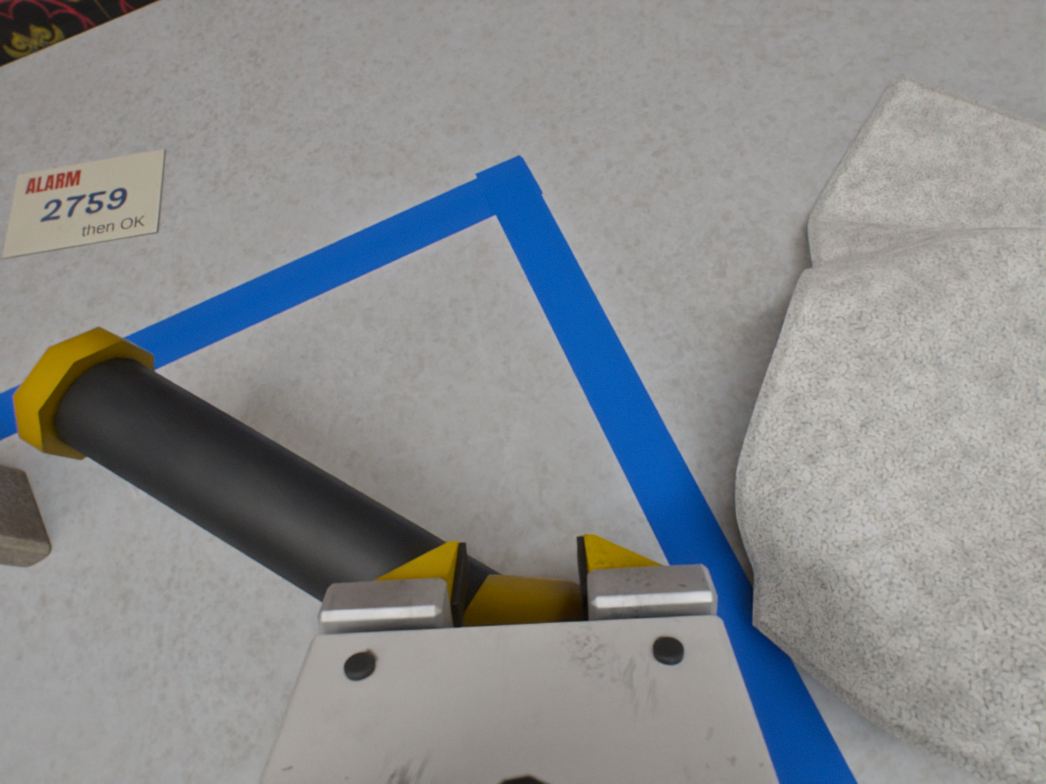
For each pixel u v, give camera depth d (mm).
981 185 310
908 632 188
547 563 276
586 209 333
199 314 336
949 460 209
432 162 353
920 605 189
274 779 115
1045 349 217
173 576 291
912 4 355
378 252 337
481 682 130
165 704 273
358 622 151
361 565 194
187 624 283
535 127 353
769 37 357
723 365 297
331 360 319
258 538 199
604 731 119
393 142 360
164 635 283
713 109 345
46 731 274
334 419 308
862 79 342
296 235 346
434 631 143
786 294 305
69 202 368
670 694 125
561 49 370
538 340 311
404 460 298
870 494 203
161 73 397
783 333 226
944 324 215
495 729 121
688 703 123
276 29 399
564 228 330
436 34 384
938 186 313
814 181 324
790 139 334
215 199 360
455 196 344
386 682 132
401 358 315
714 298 309
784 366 224
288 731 123
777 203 322
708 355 299
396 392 310
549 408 299
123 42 410
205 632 281
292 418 311
